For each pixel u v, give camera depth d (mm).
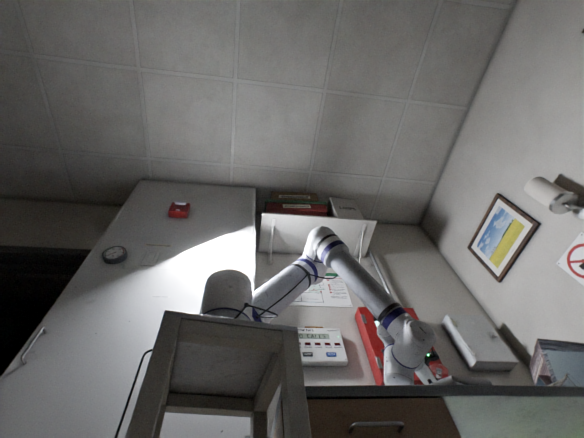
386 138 2392
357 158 2465
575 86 1576
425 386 915
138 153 2311
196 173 2432
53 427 989
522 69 1882
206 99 2144
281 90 2149
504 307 1895
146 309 1400
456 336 1761
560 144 1625
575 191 1537
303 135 2333
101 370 1151
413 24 1991
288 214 2121
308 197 2430
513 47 1959
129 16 1859
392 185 2620
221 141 2311
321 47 2023
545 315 1644
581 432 1091
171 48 1963
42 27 1861
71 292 1426
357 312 1820
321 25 1956
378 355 1560
